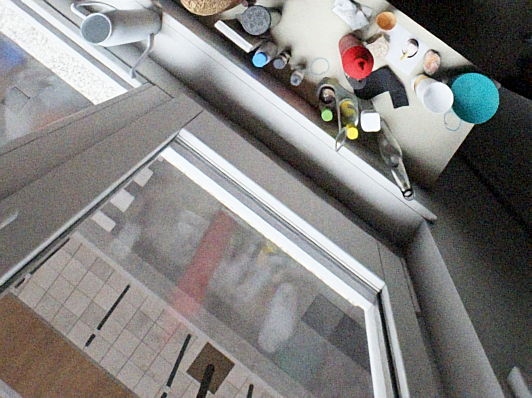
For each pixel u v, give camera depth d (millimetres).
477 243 534
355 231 418
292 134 490
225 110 493
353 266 366
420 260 434
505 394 264
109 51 444
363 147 592
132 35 431
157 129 346
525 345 351
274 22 537
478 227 614
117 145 293
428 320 366
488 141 1178
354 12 583
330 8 626
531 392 260
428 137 610
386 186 484
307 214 384
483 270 454
